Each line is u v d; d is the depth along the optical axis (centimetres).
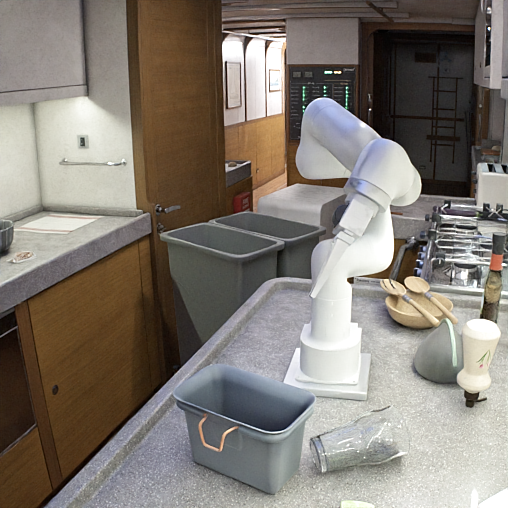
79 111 251.5
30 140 260.7
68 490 81.0
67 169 263.2
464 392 106.2
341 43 484.1
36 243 219.1
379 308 154.3
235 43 660.3
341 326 112.7
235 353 131.0
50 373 197.7
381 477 88.2
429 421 102.7
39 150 265.7
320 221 294.1
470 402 105.8
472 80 742.2
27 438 186.6
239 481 88.4
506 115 353.4
